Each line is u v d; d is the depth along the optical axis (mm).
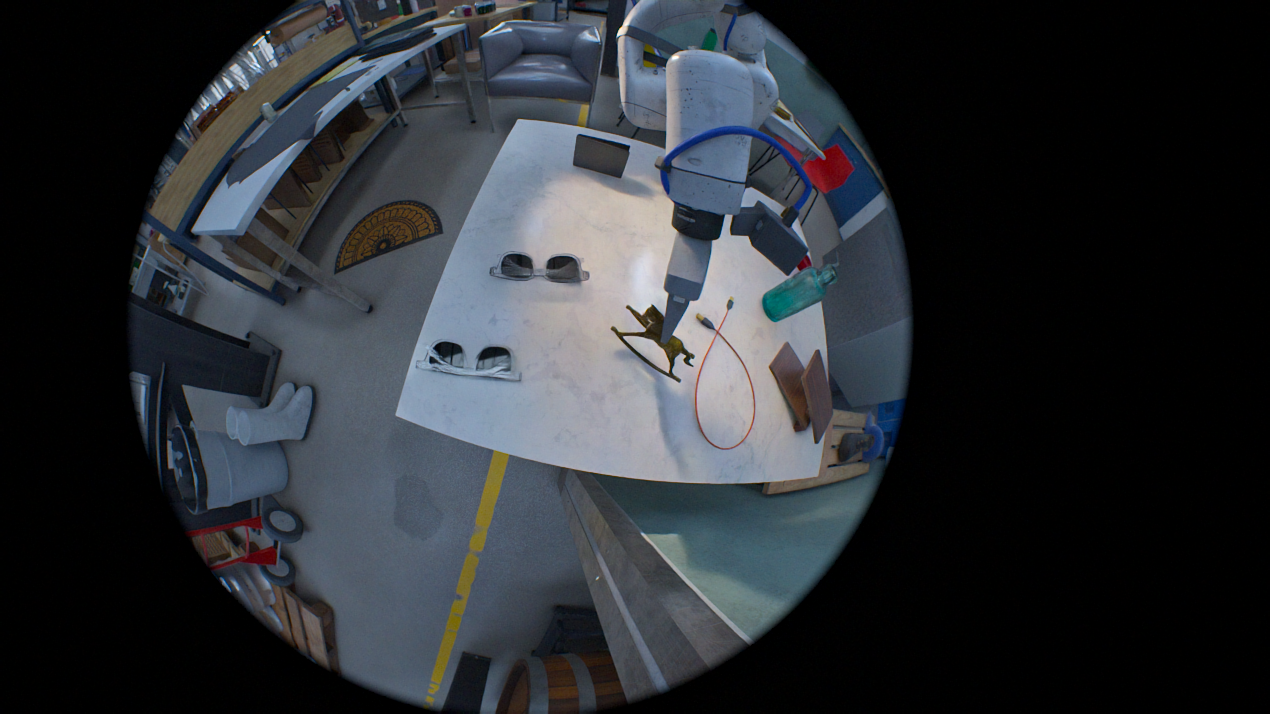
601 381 336
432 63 1856
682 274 180
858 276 596
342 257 1256
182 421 459
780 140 938
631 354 345
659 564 209
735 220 161
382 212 1333
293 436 881
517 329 362
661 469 294
